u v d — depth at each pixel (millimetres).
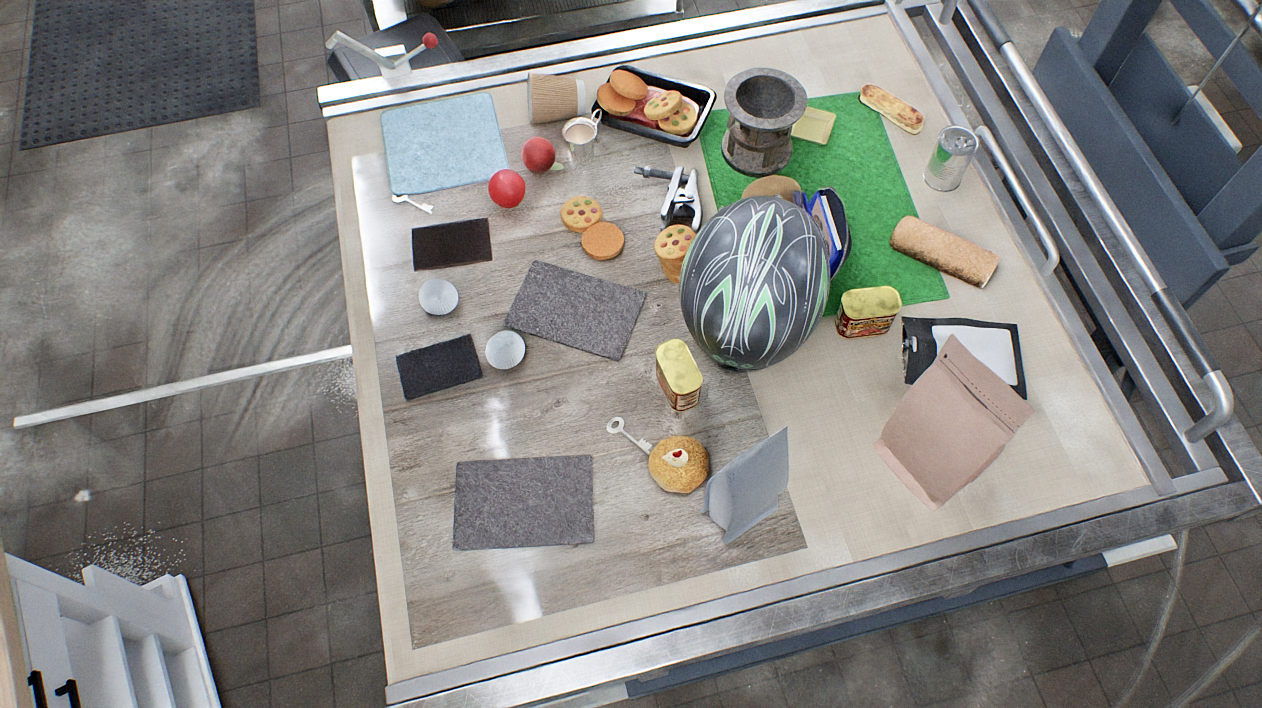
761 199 1437
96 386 2548
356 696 2145
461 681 1311
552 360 1574
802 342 1454
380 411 1528
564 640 1339
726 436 1503
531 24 2900
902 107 1806
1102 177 1707
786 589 1374
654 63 1924
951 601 2158
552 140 1819
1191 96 1547
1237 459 1465
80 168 2934
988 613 2236
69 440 2468
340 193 1755
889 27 1975
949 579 1371
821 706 2132
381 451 1492
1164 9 3285
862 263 1668
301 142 2986
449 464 1480
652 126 1819
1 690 1307
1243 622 2224
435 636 1347
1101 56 1684
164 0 3306
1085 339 1567
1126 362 1588
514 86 1892
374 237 1703
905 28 1942
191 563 2302
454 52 2513
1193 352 1427
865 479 1466
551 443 1498
